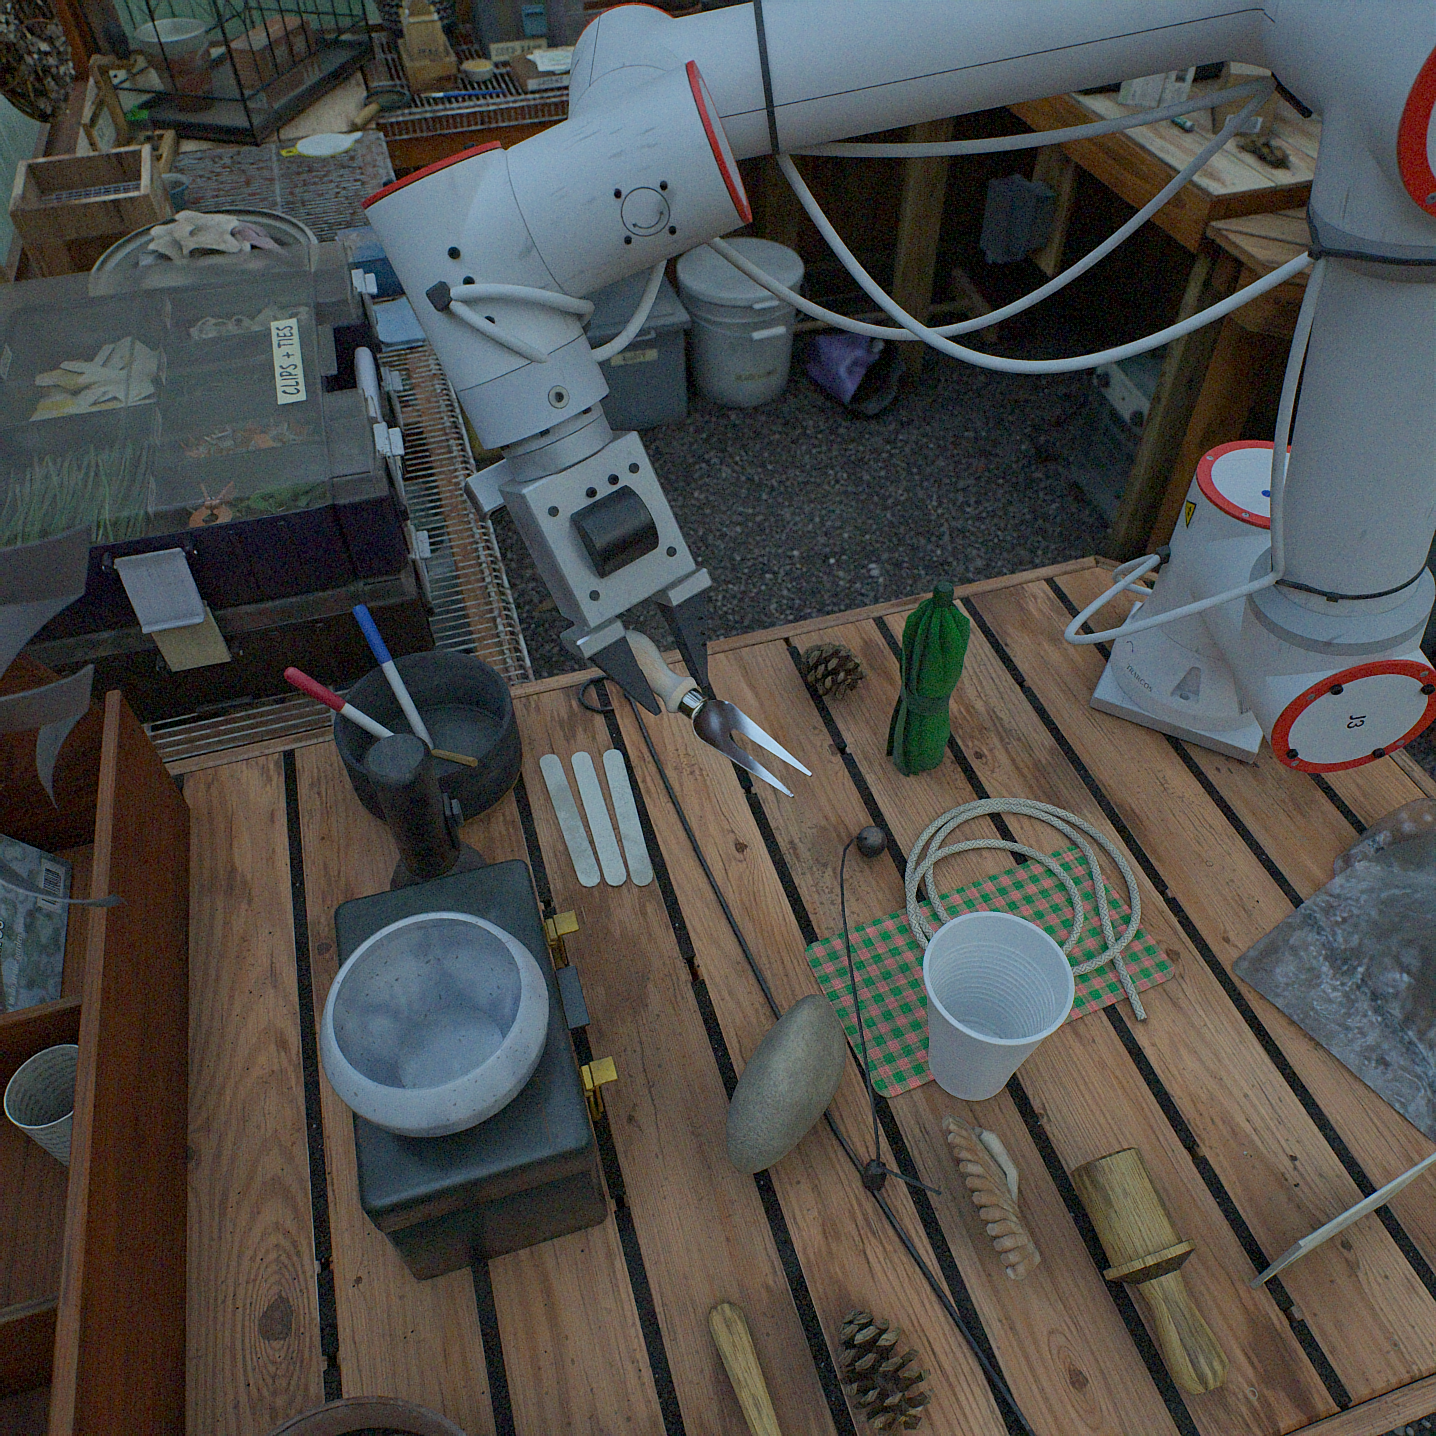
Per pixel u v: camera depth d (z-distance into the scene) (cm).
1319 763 83.3
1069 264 310.6
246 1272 72.0
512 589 238.0
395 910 74.3
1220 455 91.4
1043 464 266.3
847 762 100.0
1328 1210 73.9
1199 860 92.6
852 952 86.9
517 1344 69.1
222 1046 82.4
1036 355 298.5
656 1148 77.1
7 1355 62.2
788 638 111.4
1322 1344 68.7
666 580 67.0
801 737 102.1
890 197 306.2
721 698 105.4
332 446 99.4
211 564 94.3
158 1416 63.0
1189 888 90.8
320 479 101.5
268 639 101.4
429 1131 59.6
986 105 64.0
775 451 271.0
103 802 78.6
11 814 88.6
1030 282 324.2
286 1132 78.1
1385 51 50.1
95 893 73.6
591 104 56.8
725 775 99.1
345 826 95.8
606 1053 81.8
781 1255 72.4
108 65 182.5
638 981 85.6
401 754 78.0
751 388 278.8
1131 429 232.0
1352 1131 77.4
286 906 90.4
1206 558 89.2
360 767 90.3
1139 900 89.3
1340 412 64.6
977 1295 70.7
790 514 254.3
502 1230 69.2
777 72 60.9
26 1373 64.6
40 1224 72.9
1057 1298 70.6
